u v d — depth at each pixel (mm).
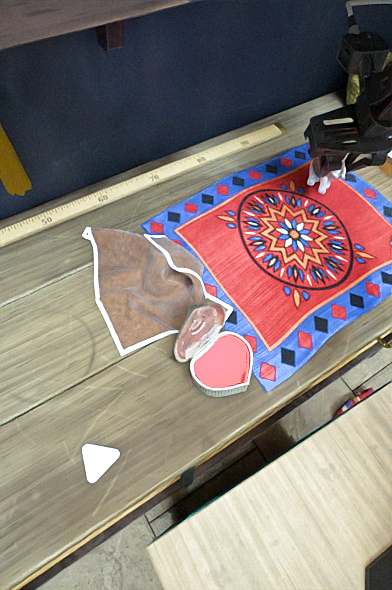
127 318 532
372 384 1393
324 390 1375
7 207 613
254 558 399
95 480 427
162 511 1163
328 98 826
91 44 497
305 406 1343
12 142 537
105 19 197
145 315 527
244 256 597
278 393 489
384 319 550
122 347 511
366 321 548
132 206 643
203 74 627
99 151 630
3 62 458
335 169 496
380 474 446
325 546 407
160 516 1157
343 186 686
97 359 503
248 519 417
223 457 1140
